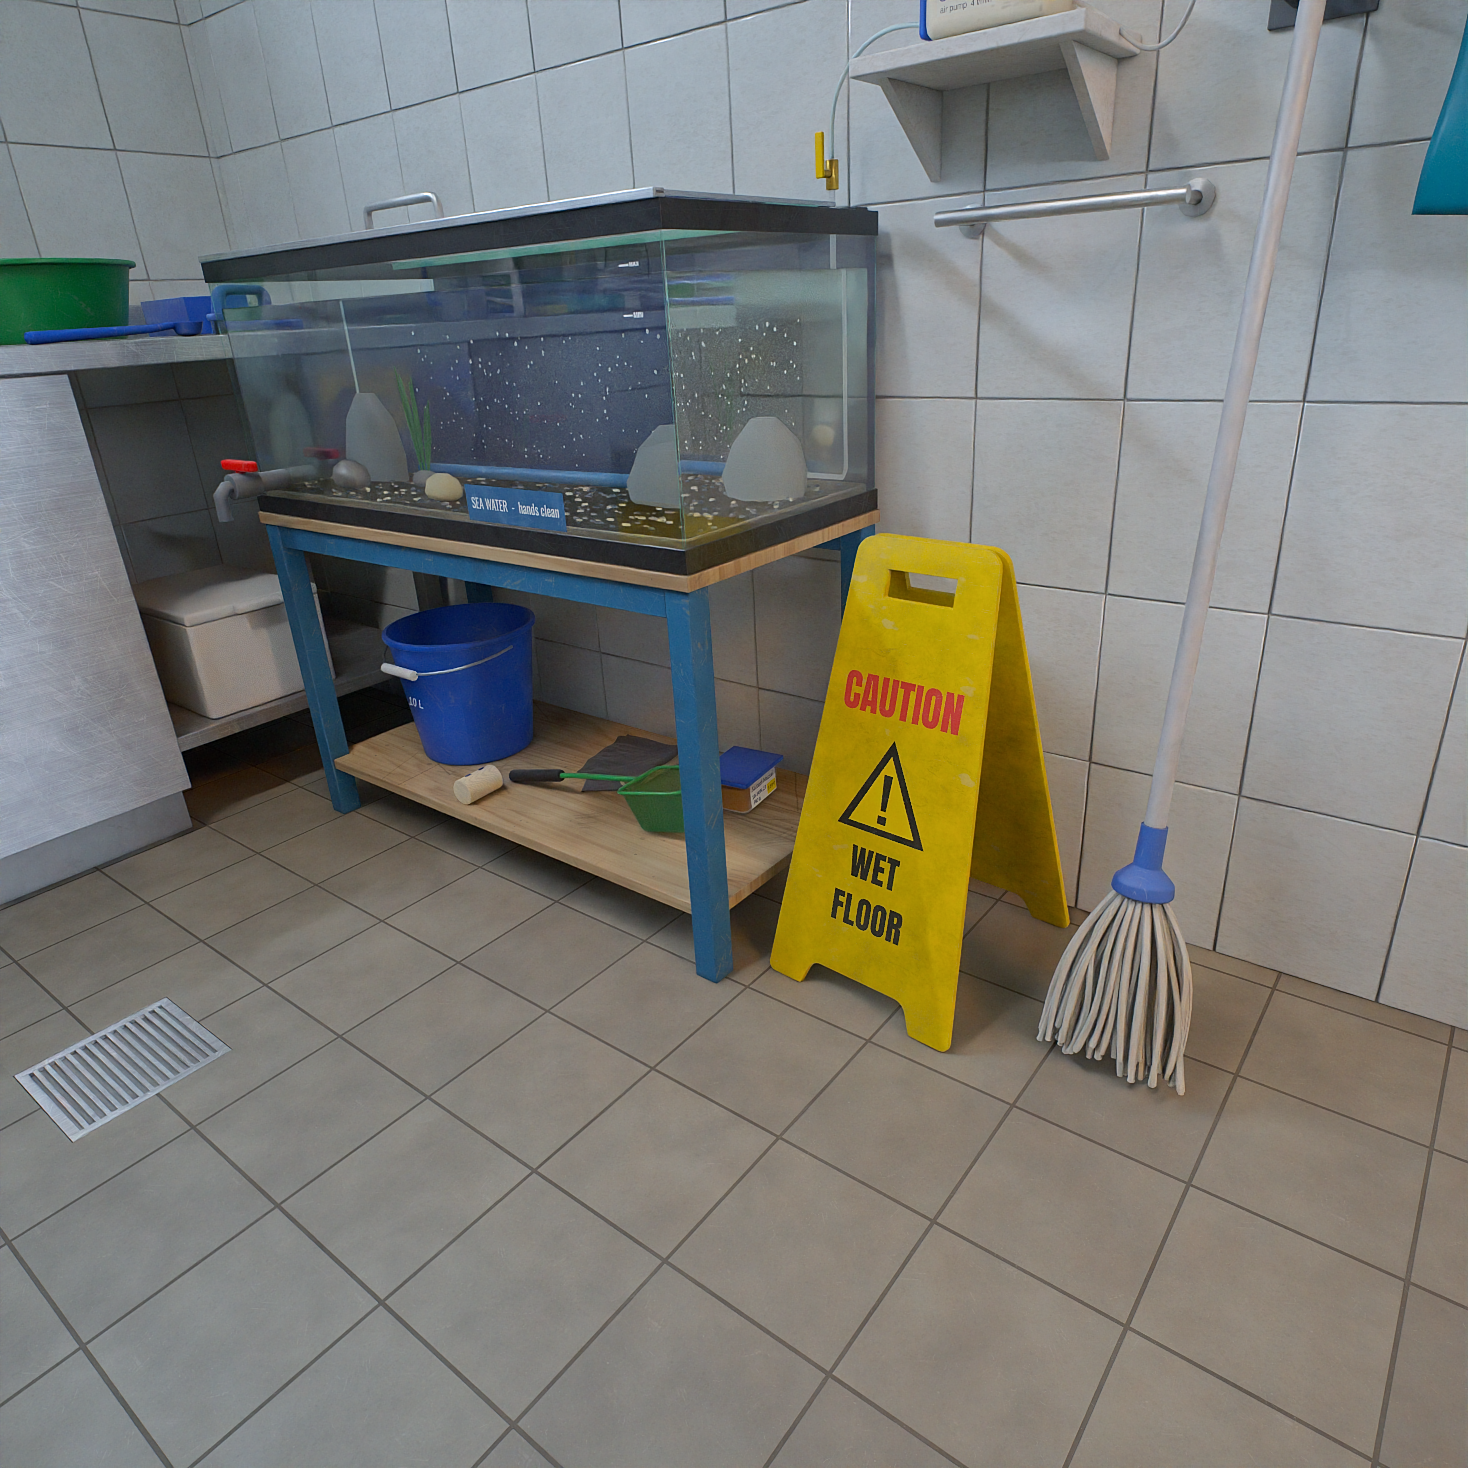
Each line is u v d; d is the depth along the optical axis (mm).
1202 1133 1132
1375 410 1098
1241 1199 1048
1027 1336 923
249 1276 1024
